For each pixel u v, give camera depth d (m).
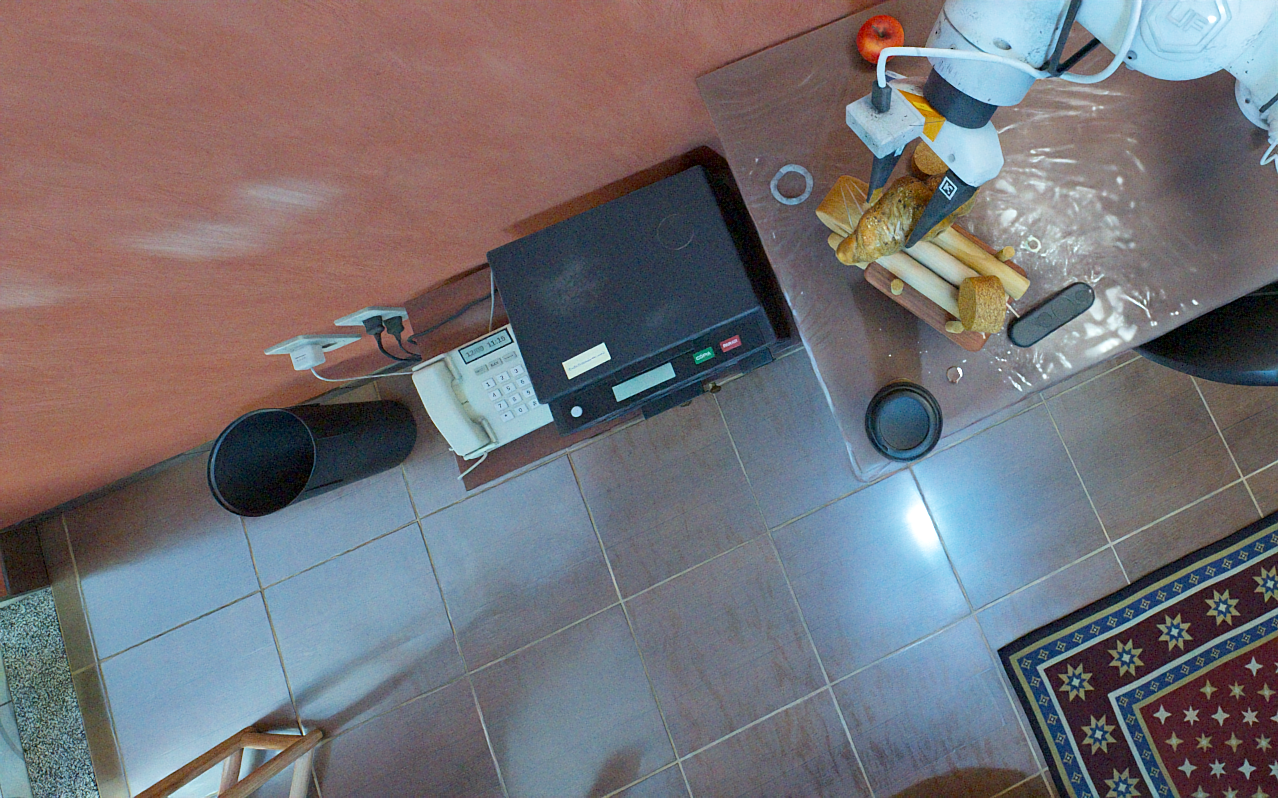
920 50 0.263
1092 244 0.717
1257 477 1.438
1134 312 0.705
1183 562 1.396
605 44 0.617
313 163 0.599
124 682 1.312
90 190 0.510
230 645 1.328
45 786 1.279
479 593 1.356
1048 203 0.723
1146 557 1.404
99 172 0.496
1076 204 0.724
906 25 0.753
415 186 0.717
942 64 0.310
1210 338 0.739
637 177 0.967
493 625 1.347
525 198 0.869
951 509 1.410
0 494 1.096
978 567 1.392
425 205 0.768
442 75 0.559
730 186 1.043
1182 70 0.253
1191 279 0.713
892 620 1.370
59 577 1.340
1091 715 1.346
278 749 1.265
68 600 1.334
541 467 1.400
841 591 1.376
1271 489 1.435
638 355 0.842
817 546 1.390
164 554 1.353
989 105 0.334
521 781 1.303
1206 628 1.379
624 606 1.361
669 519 1.390
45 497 1.220
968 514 1.409
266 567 1.354
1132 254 0.716
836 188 0.581
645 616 1.358
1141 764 1.334
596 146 0.813
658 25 0.625
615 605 1.361
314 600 1.346
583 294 0.853
